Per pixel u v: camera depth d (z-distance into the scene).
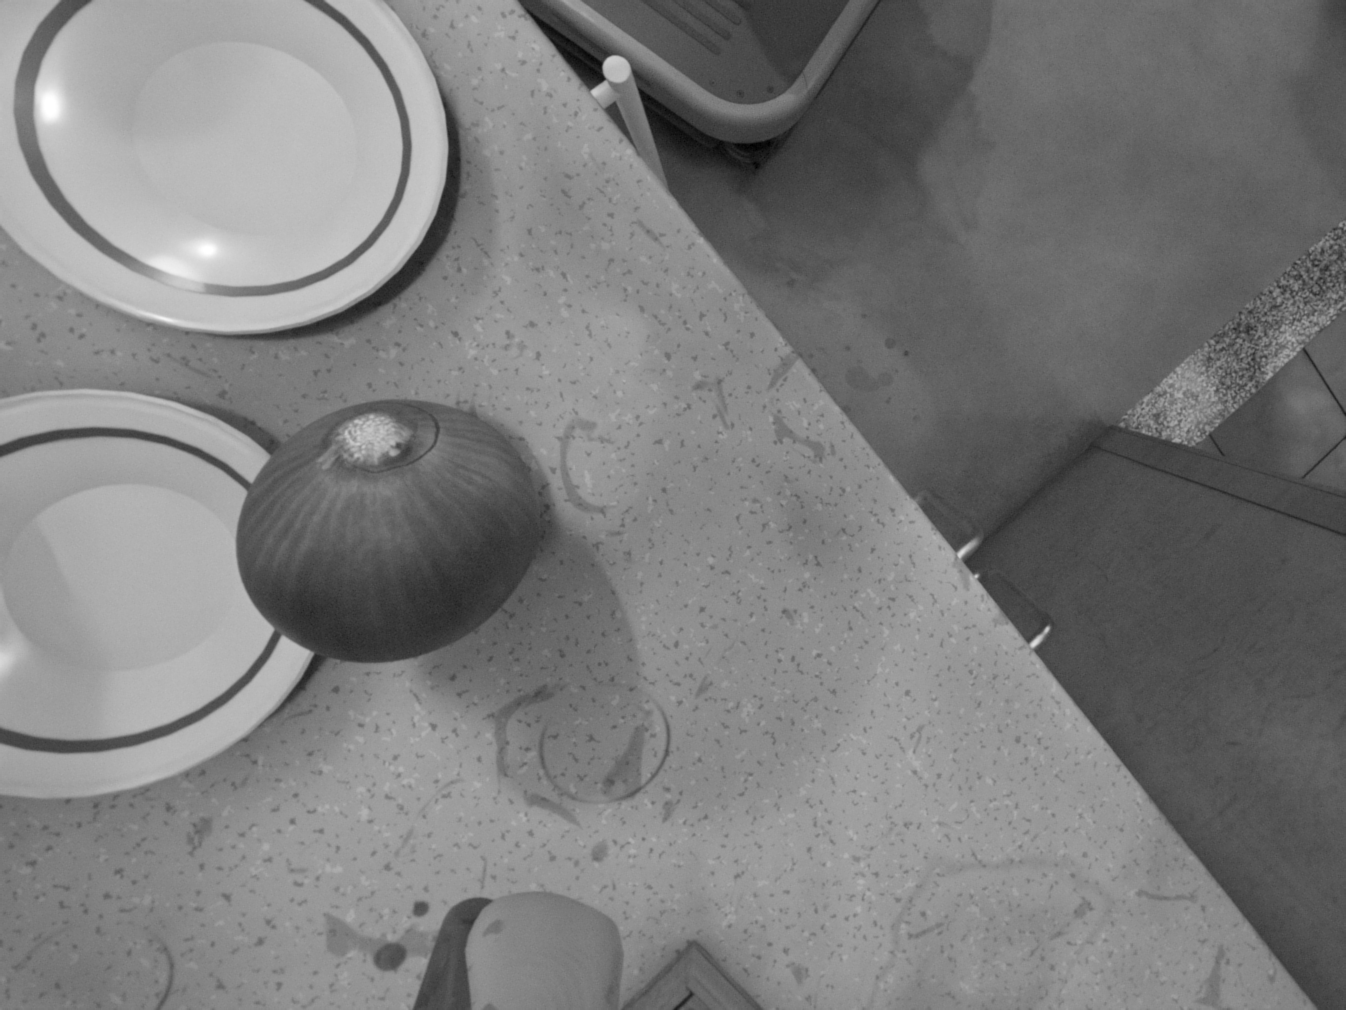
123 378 0.224
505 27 0.240
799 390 0.268
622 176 0.250
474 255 0.242
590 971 0.053
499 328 0.245
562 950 0.053
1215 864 0.589
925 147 1.194
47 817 0.228
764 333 0.264
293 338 0.233
